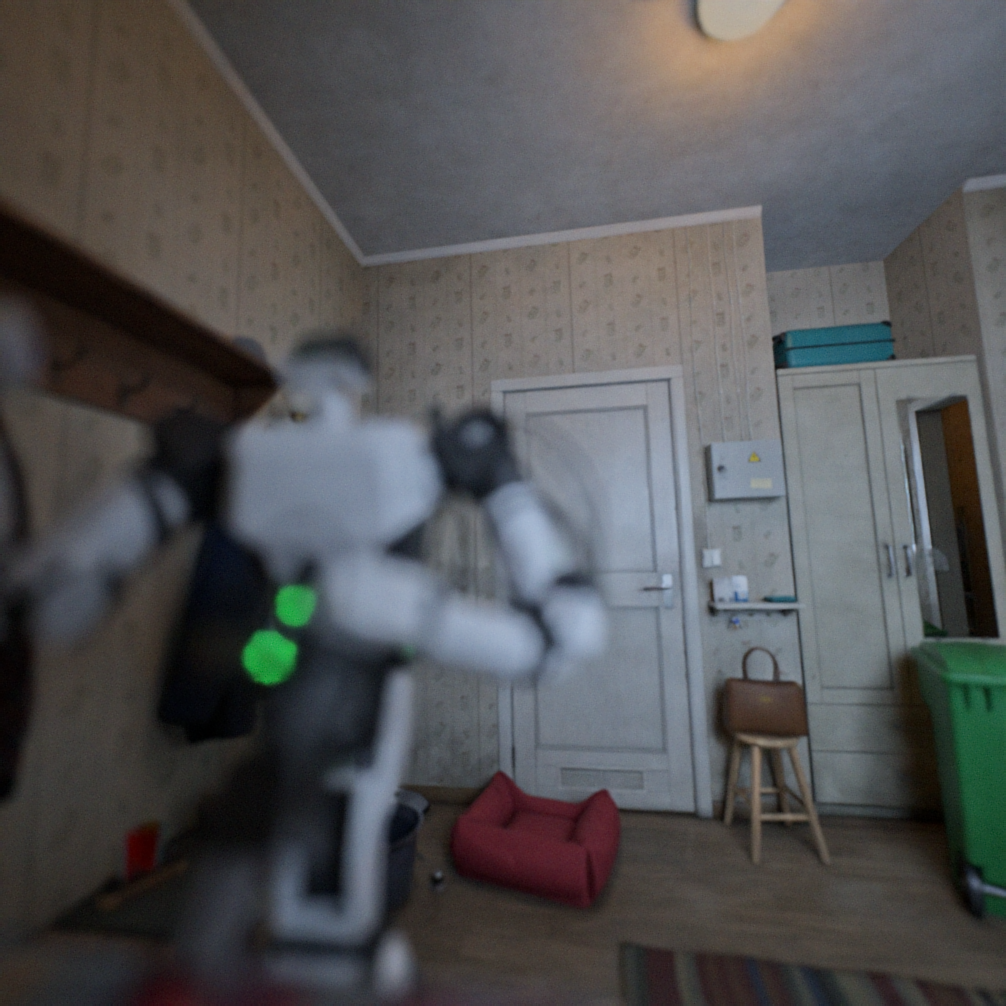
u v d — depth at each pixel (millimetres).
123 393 1186
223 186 1598
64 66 1095
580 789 2206
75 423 1088
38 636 457
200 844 1226
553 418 2424
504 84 1699
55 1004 338
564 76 1676
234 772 362
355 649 426
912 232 2542
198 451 643
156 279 1320
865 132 1929
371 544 614
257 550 634
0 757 819
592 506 2347
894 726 2052
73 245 895
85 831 1073
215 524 1385
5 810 926
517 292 2510
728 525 2225
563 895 1579
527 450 2418
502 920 1534
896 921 1490
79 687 1073
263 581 646
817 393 2252
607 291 2434
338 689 391
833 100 1789
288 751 363
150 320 1157
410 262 2626
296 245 2024
